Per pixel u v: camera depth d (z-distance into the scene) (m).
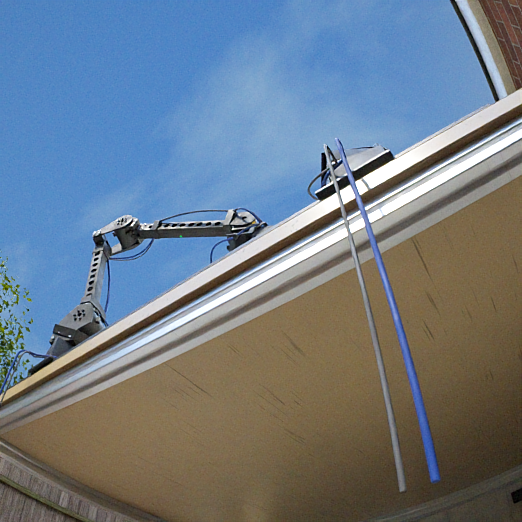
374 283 0.533
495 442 0.859
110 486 1.041
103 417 0.769
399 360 0.633
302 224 0.489
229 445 0.815
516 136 0.362
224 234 1.110
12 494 2.332
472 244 0.492
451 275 0.524
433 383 0.676
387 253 0.503
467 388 0.692
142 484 1.001
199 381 0.671
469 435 0.818
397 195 0.435
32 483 2.539
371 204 0.448
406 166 0.436
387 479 0.953
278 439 0.793
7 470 2.416
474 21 1.629
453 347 0.616
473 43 1.817
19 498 2.362
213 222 1.124
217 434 0.785
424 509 1.105
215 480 0.946
